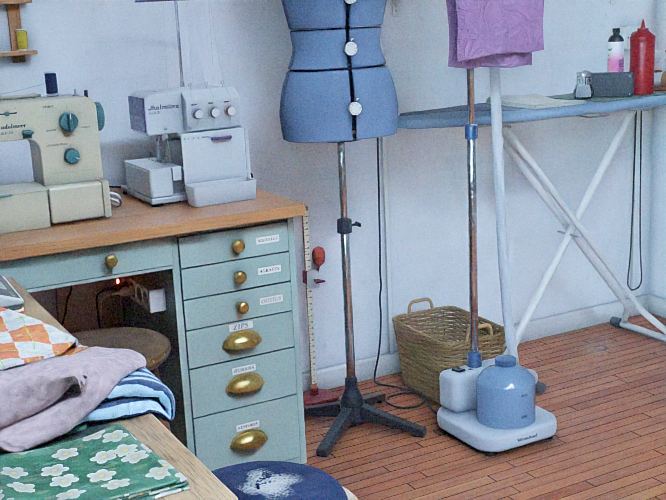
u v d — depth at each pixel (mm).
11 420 1175
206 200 2515
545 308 3748
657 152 3831
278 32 3049
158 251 2366
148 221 2372
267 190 3128
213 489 1036
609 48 3432
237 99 2628
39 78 2746
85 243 2252
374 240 3344
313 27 2683
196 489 1038
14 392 1178
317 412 3070
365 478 2711
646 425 2955
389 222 3358
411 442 2917
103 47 2812
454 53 2647
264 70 3050
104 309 2952
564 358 3526
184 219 2375
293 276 2558
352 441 2942
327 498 1553
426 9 3275
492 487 2628
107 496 1005
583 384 3285
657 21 3736
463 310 3382
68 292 2892
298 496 1555
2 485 1027
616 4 3642
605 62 3667
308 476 1620
